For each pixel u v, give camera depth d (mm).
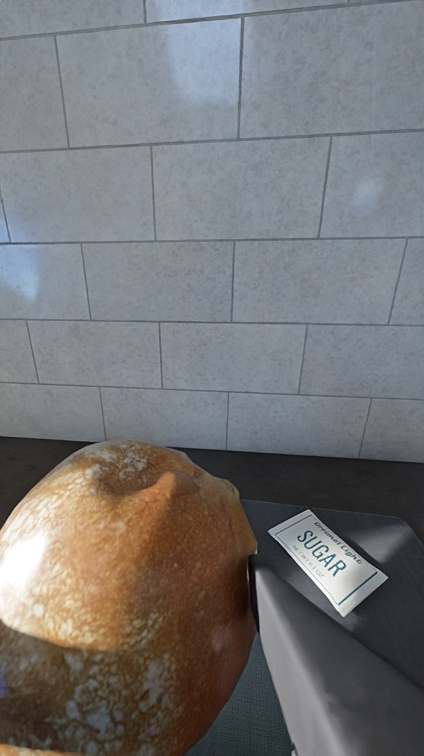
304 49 192
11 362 297
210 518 84
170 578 68
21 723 55
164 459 108
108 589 63
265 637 63
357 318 245
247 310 253
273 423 287
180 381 283
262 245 234
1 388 310
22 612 61
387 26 184
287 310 249
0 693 54
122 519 74
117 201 235
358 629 138
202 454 296
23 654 57
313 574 161
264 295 247
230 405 286
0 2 201
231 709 111
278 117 205
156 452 110
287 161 213
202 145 216
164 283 253
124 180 230
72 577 64
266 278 242
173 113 211
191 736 63
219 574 75
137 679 58
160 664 61
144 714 58
